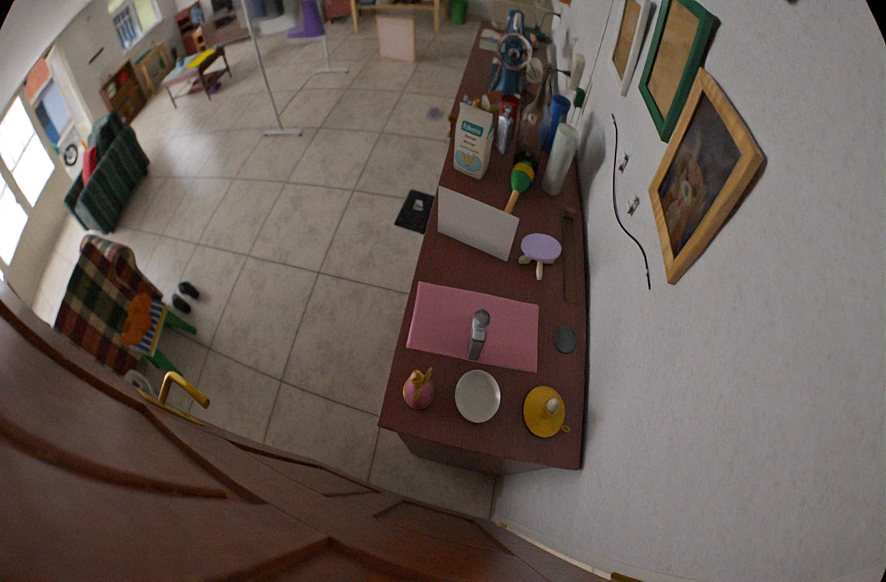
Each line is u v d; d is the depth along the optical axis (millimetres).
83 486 64
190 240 1808
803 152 115
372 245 1780
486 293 689
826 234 98
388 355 1519
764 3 104
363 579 207
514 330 651
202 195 1995
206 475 275
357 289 1662
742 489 164
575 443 558
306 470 792
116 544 58
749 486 156
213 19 3007
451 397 596
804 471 95
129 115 2891
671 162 359
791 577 64
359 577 208
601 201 683
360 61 2777
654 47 373
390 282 1683
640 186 484
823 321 102
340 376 1467
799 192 129
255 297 1629
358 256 1748
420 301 673
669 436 309
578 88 851
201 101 2723
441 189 642
